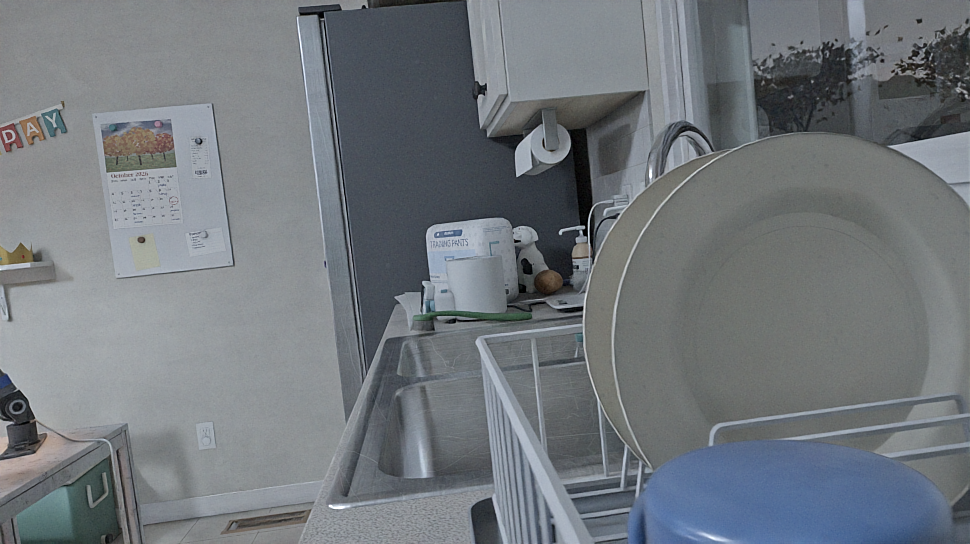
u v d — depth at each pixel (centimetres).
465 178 202.3
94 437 181.4
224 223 289.4
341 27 196.3
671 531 17.9
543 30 145.5
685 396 33.2
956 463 33.6
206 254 289.5
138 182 285.1
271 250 293.0
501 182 203.4
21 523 251.9
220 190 288.3
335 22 196.1
